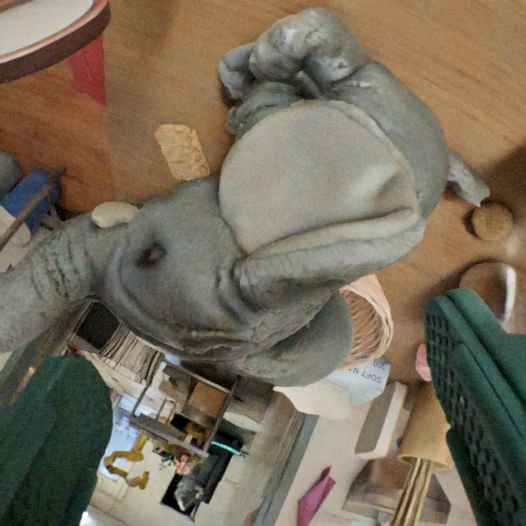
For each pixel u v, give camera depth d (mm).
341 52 225
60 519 73
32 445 70
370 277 408
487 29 204
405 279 442
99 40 666
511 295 329
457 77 241
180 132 374
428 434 556
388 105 217
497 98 239
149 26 300
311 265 157
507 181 287
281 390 617
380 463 1805
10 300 184
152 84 354
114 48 331
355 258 153
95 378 105
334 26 219
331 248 156
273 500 1813
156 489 8881
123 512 8447
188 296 180
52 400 85
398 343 563
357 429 2064
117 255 198
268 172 190
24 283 189
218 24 279
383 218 162
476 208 319
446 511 1569
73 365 97
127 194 526
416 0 210
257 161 192
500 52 212
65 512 76
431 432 556
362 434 685
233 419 5835
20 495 64
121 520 8339
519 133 251
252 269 170
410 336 535
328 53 223
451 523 1855
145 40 313
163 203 202
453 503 1914
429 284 432
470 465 68
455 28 214
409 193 172
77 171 1992
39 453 75
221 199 191
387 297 484
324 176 188
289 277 161
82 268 199
